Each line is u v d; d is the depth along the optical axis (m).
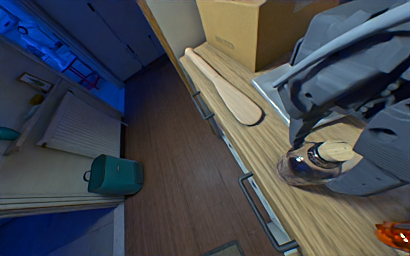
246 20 0.195
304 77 0.062
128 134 1.602
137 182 1.065
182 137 1.240
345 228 0.118
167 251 0.820
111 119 1.438
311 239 0.123
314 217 0.129
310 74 0.056
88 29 1.669
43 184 0.716
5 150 0.642
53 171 0.789
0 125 0.673
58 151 0.871
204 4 0.277
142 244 0.901
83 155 1.021
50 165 0.790
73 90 1.156
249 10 0.179
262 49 0.220
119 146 1.331
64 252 1.122
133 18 1.753
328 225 0.123
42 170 0.743
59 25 1.534
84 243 1.088
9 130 0.636
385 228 0.094
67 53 3.026
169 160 1.169
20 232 1.515
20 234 1.496
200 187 0.944
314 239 0.122
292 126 0.094
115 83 2.240
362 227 0.114
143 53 2.154
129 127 1.667
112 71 2.193
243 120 0.207
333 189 0.081
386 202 0.115
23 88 0.860
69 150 0.897
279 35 0.211
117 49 1.970
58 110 0.924
